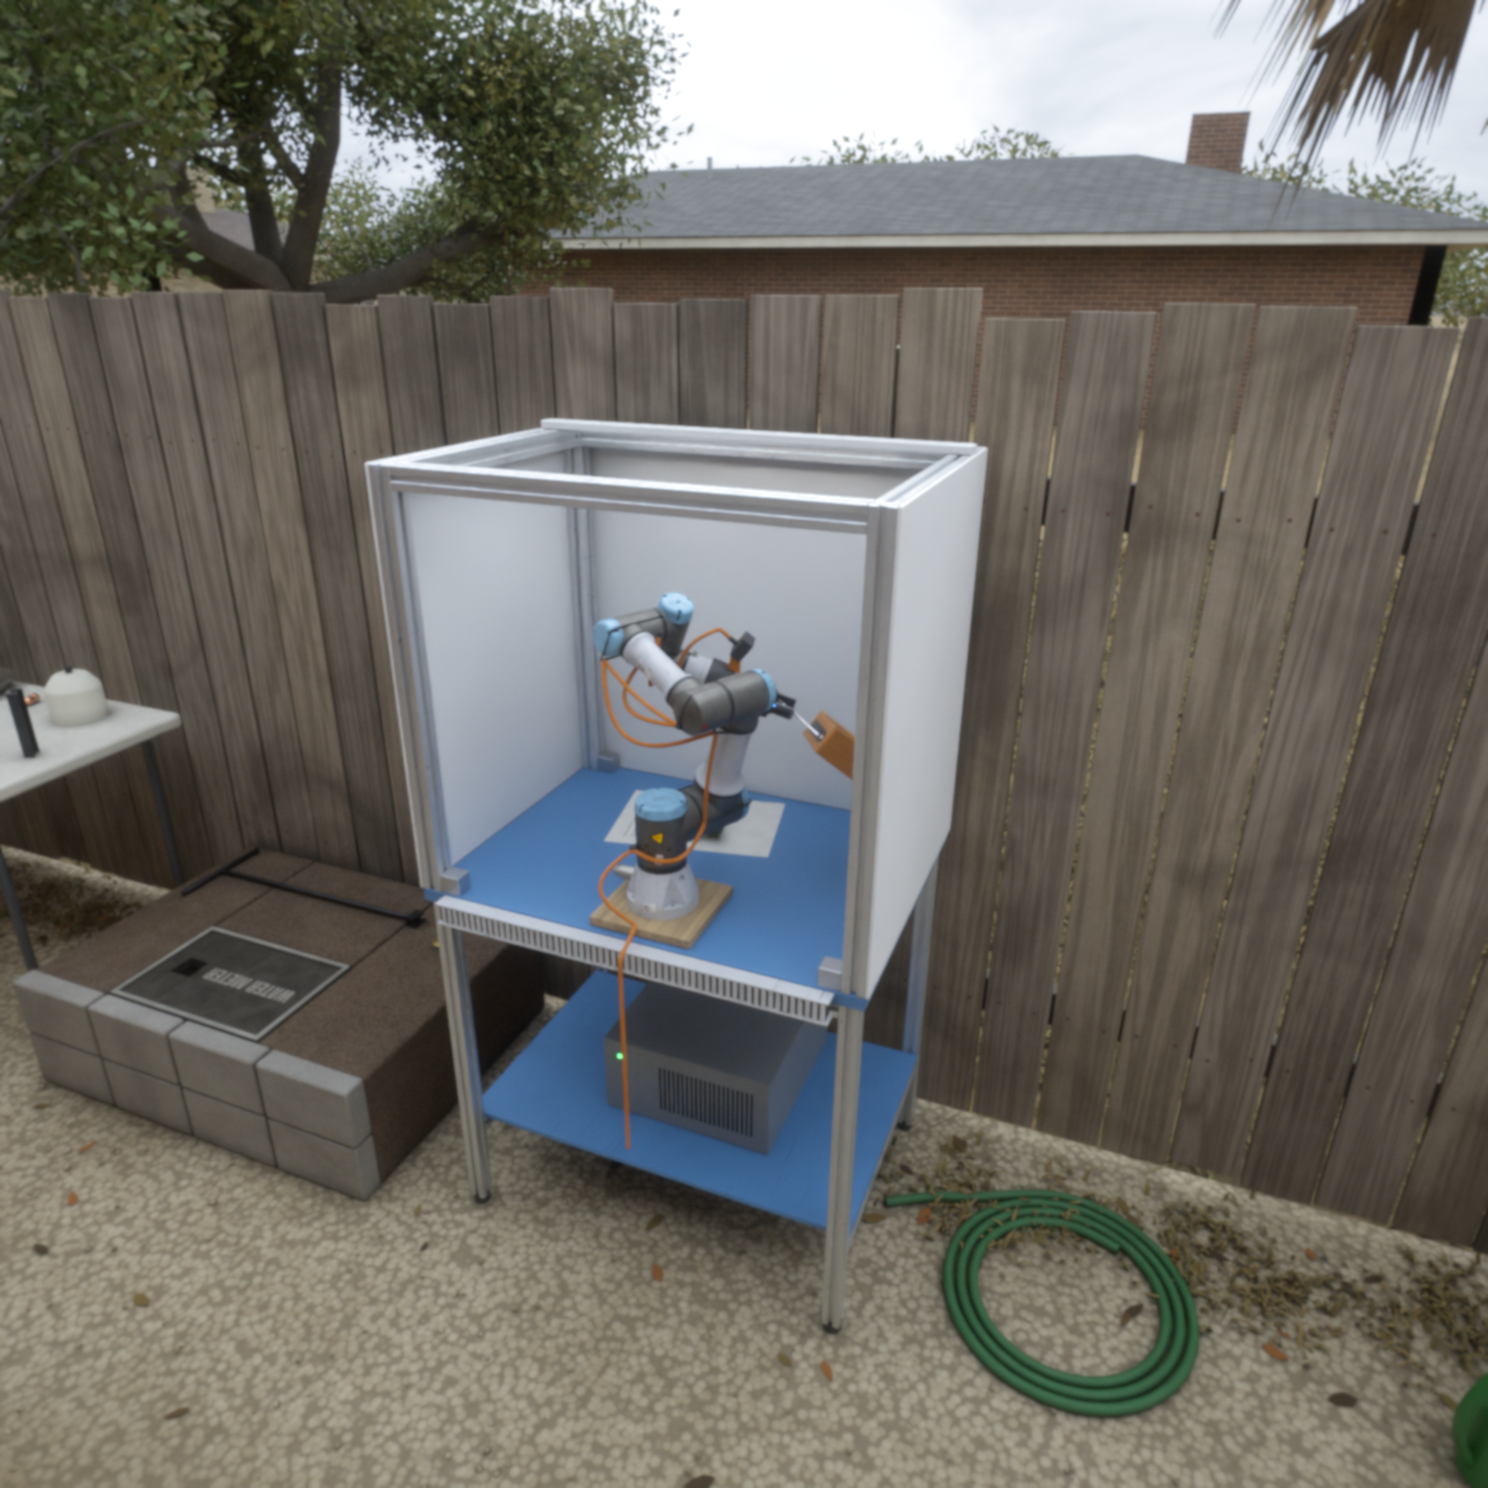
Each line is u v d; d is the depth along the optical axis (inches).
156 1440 69.84
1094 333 69.26
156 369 100.76
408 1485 67.36
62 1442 69.66
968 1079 95.54
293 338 93.46
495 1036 103.55
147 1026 90.95
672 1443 69.98
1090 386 70.52
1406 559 67.45
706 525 83.39
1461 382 62.98
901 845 66.47
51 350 104.87
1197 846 79.41
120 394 103.63
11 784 96.03
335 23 402.76
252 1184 89.86
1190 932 82.16
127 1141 94.24
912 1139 95.36
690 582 85.81
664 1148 82.17
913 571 57.06
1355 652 70.46
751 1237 85.30
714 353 79.49
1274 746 74.67
